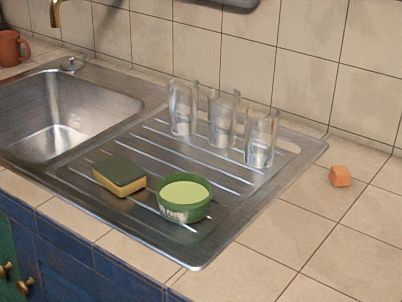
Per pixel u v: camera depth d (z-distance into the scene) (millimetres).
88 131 1472
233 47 1227
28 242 996
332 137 1151
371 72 1043
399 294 752
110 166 984
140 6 1353
